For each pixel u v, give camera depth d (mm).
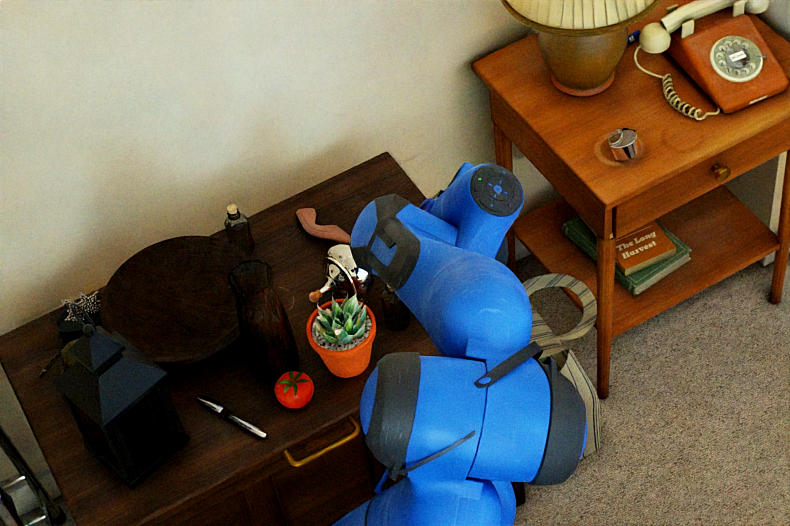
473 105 2626
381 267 1559
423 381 1309
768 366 2745
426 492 1350
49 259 2351
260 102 2360
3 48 2046
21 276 2345
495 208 1667
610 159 2324
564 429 1312
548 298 2918
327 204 2388
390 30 2401
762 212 2839
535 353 1367
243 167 2436
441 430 1299
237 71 2292
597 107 2407
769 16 2514
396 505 1405
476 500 1349
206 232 2493
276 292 2274
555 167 2432
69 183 2268
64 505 2726
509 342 1362
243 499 2168
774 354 2762
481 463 1315
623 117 2384
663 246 2668
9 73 2078
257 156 2436
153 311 2256
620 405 2726
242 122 2368
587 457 2659
